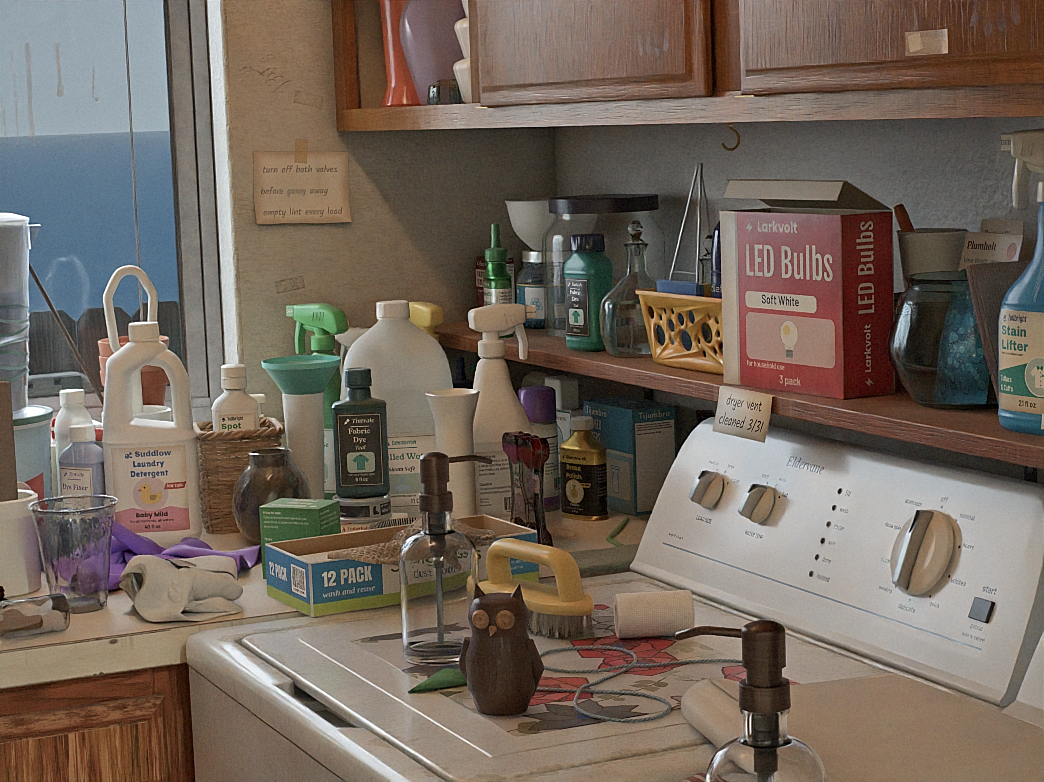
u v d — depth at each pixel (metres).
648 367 2.478
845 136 2.466
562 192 3.136
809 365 2.189
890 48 1.763
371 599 2.298
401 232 3.054
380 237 3.041
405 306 2.755
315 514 2.431
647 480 2.771
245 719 2.065
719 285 2.499
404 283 3.064
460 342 2.918
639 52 2.149
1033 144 1.867
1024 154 1.877
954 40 1.685
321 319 2.909
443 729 1.835
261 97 2.945
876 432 2.040
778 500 2.237
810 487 2.195
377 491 2.612
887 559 2.046
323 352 2.919
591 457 2.739
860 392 2.162
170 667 2.275
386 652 2.098
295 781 1.942
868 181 2.433
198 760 2.230
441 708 1.896
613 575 2.425
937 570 1.962
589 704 1.889
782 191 2.206
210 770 2.192
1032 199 2.174
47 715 2.210
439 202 3.075
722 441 2.369
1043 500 1.886
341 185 3.007
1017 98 1.652
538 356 2.700
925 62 1.726
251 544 2.676
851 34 1.812
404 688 1.967
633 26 2.155
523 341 2.678
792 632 2.135
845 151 2.469
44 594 2.427
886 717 1.759
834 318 2.149
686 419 2.861
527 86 2.392
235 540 2.706
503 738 1.798
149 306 2.807
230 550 2.643
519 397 2.821
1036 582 1.857
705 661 2.014
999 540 1.916
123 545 2.517
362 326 3.043
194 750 2.240
